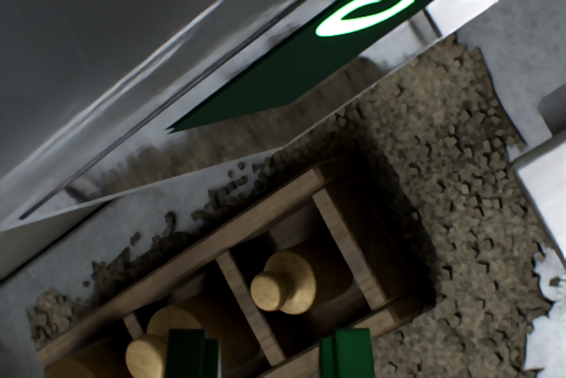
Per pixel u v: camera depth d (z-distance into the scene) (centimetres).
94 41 20.5
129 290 71.9
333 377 19.4
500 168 62.3
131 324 72.2
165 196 74.1
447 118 63.4
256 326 67.5
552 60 60.1
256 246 69.2
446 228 64.4
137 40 20.1
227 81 22.0
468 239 64.0
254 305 67.3
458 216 64.1
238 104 23.7
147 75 20.4
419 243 65.5
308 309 64.8
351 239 63.4
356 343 19.9
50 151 21.8
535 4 60.0
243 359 70.0
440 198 64.4
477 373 65.1
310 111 27.7
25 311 82.0
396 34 25.0
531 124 61.3
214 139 25.7
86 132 21.5
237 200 71.1
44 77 21.3
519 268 62.7
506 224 62.8
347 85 27.1
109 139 22.0
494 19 61.3
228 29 19.8
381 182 66.1
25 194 22.8
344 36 22.9
